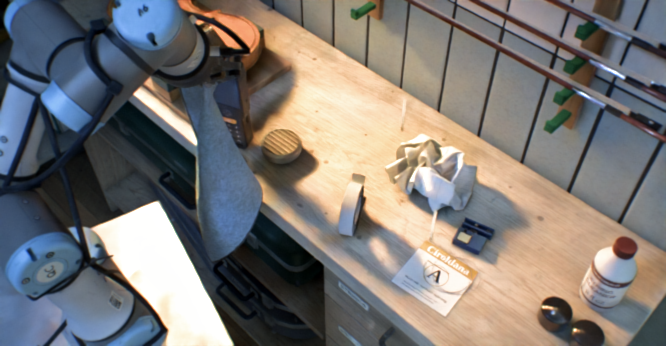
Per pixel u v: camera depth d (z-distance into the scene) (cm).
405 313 101.8
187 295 116.3
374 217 114.0
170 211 204.7
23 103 73.7
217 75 89.5
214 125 98.5
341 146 125.0
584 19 93.1
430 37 123.2
